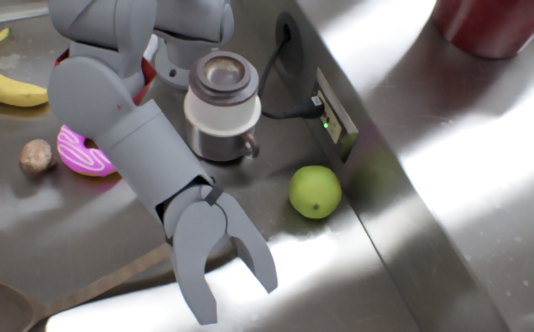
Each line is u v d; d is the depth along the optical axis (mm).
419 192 485
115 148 407
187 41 665
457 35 605
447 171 502
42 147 593
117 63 395
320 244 600
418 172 497
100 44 395
